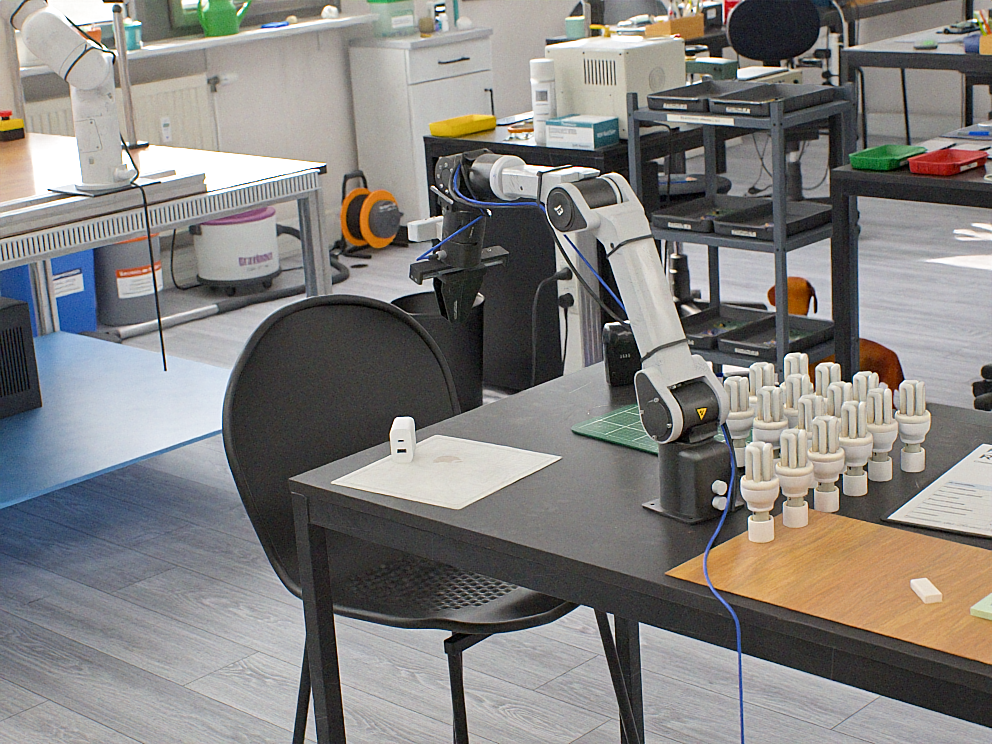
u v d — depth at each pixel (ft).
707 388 7.375
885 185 14.012
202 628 12.727
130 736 11.235
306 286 14.895
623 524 7.351
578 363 16.147
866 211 24.420
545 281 15.768
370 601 8.971
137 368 16.367
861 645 6.192
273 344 9.409
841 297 14.531
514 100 26.955
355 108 24.463
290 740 11.047
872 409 7.567
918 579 6.540
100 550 14.292
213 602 13.155
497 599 8.912
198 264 22.196
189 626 12.775
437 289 8.475
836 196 14.331
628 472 7.936
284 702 11.543
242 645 12.411
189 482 15.699
